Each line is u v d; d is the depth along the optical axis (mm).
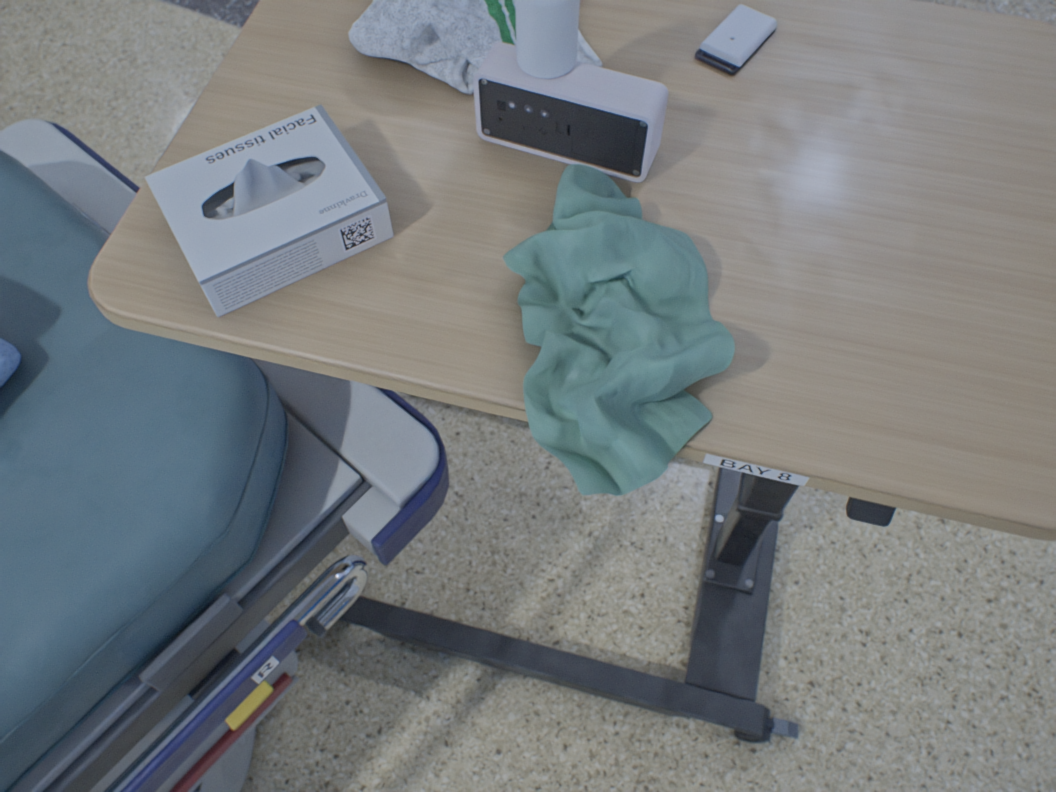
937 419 615
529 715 1363
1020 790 1297
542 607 1447
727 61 794
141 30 2192
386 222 688
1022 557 1474
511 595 1458
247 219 659
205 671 859
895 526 1505
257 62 813
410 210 720
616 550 1494
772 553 1406
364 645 1422
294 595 1465
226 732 1090
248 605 854
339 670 1403
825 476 597
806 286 674
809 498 1534
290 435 928
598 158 726
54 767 769
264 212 662
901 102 771
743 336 652
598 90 685
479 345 653
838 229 701
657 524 1515
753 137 753
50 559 729
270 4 854
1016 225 699
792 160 739
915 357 640
